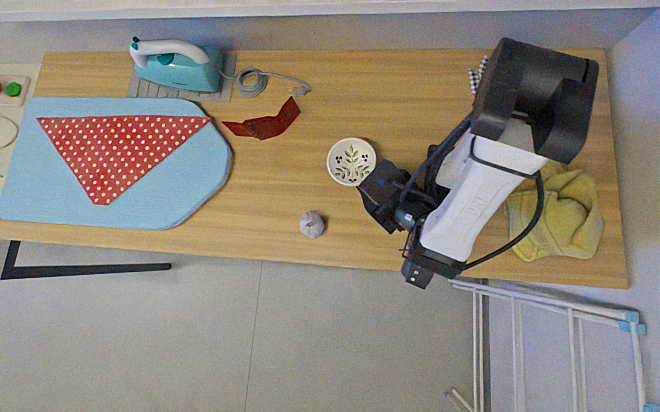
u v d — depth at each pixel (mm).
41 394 1543
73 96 833
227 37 761
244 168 736
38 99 807
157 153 733
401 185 456
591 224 558
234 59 794
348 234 678
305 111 747
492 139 278
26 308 1642
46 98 805
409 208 541
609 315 614
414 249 426
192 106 751
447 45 730
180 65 715
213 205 727
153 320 1552
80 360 1554
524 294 872
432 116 709
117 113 771
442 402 1339
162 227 699
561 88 273
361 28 697
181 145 733
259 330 1485
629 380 606
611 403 647
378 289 1460
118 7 399
